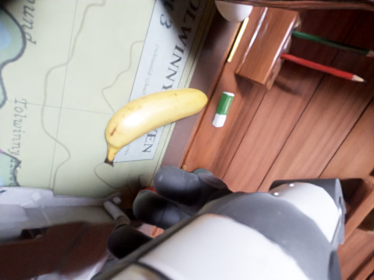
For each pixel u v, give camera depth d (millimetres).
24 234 169
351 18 336
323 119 368
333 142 362
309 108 378
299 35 305
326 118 365
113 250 111
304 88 380
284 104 400
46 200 188
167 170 109
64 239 195
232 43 302
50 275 204
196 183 111
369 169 339
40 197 175
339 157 359
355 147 346
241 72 337
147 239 120
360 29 331
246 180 454
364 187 296
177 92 225
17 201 169
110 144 198
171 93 219
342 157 357
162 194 109
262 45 316
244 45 327
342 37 344
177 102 220
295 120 392
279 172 415
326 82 361
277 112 408
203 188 110
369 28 325
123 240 112
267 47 313
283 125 404
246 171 452
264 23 312
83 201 222
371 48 326
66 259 205
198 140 369
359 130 342
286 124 401
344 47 277
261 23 315
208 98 325
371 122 333
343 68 347
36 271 188
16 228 154
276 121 410
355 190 332
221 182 122
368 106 333
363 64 332
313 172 382
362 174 344
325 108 365
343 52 345
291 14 292
